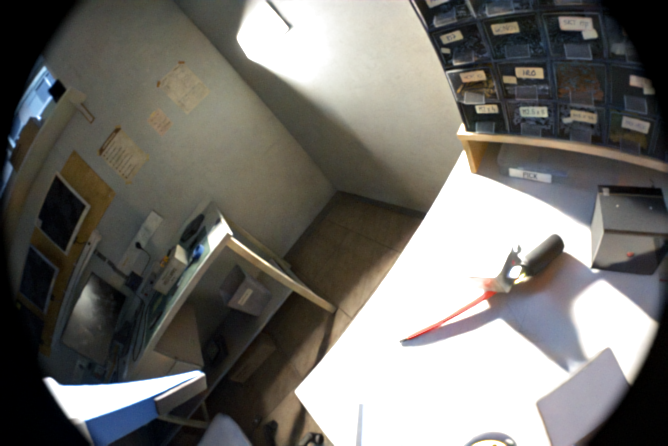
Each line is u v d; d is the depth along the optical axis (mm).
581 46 95
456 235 311
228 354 1182
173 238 1204
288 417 908
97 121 780
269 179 1552
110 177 913
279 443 806
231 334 1297
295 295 1505
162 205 1156
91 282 786
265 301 1281
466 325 226
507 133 247
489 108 241
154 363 670
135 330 859
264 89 1230
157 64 915
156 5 748
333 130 1165
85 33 513
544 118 201
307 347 1174
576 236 190
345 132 1109
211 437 550
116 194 957
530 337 169
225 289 1294
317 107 1070
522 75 172
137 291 1113
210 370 1171
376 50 586
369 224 1543
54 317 654
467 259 278
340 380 264
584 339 124
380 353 264
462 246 294
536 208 250
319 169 1769
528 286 204
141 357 612
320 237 1758
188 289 721
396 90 682
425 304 275
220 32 923
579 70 140
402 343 257
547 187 253
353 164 1347
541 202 249
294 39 731
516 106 250
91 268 888
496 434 116
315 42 692
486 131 272
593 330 121
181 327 968
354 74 733
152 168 1074
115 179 937
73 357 734
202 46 1043
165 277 793
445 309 254
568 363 123
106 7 528
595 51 87
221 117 1258
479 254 245
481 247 275
